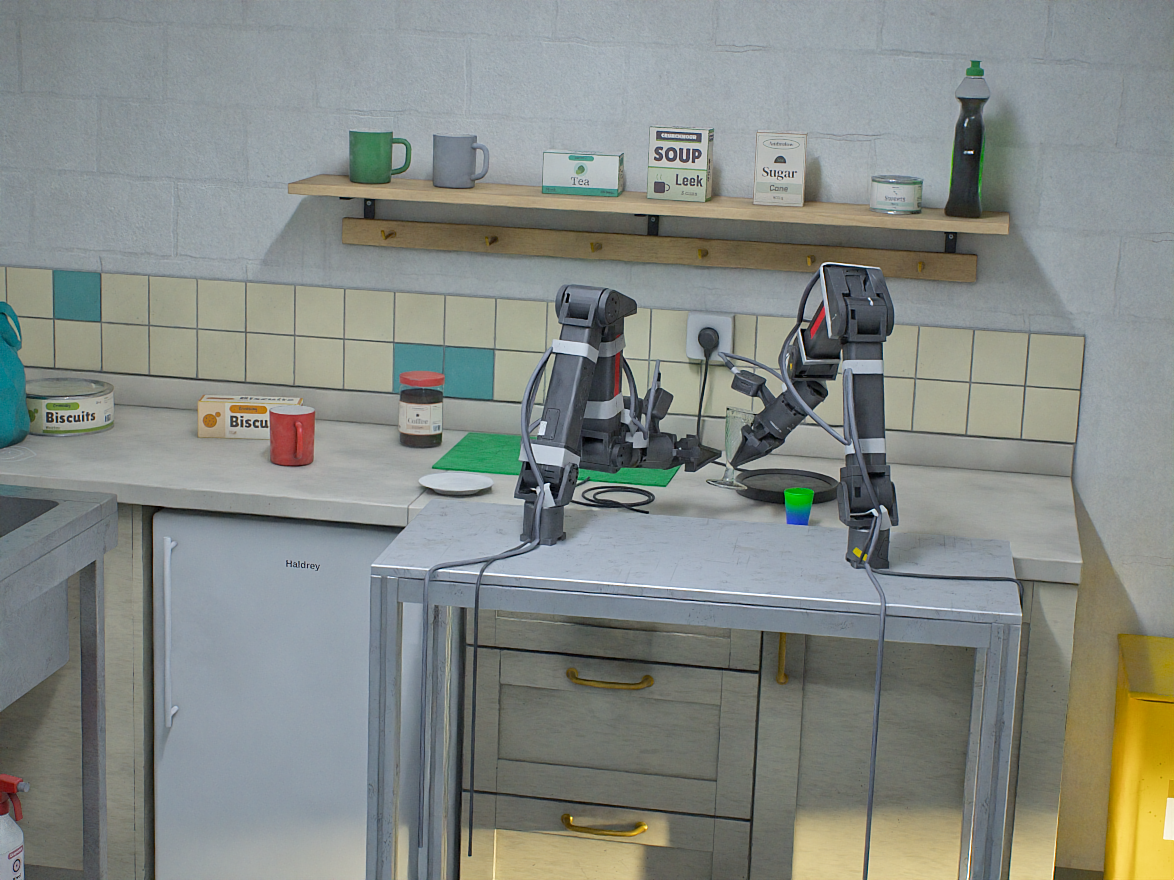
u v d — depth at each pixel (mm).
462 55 4061
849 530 3213
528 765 3681
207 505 3677
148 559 3787
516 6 4024
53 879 3720
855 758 3578
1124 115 3861
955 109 3913
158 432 4086
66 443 3969
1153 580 4020
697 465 3542
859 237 3992
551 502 3254
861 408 3211
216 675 3775
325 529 3685
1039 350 3965
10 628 3363
